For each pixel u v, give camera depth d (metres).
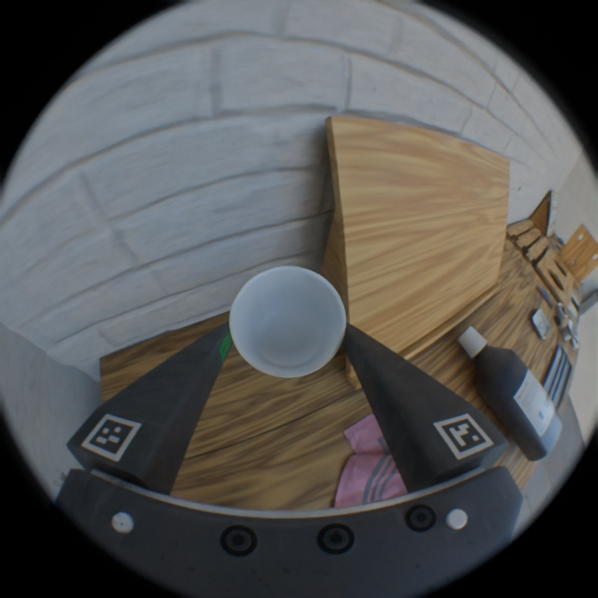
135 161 0.136
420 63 0.136
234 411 0.289
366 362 0.115
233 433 0.272
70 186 0.111
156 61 0.078
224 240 0.263
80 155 0.099
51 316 0.184
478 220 0.309
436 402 0.075
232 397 0.300
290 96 0.150
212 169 0.182
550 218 0.823
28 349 0.169
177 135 0.141
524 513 0.542
